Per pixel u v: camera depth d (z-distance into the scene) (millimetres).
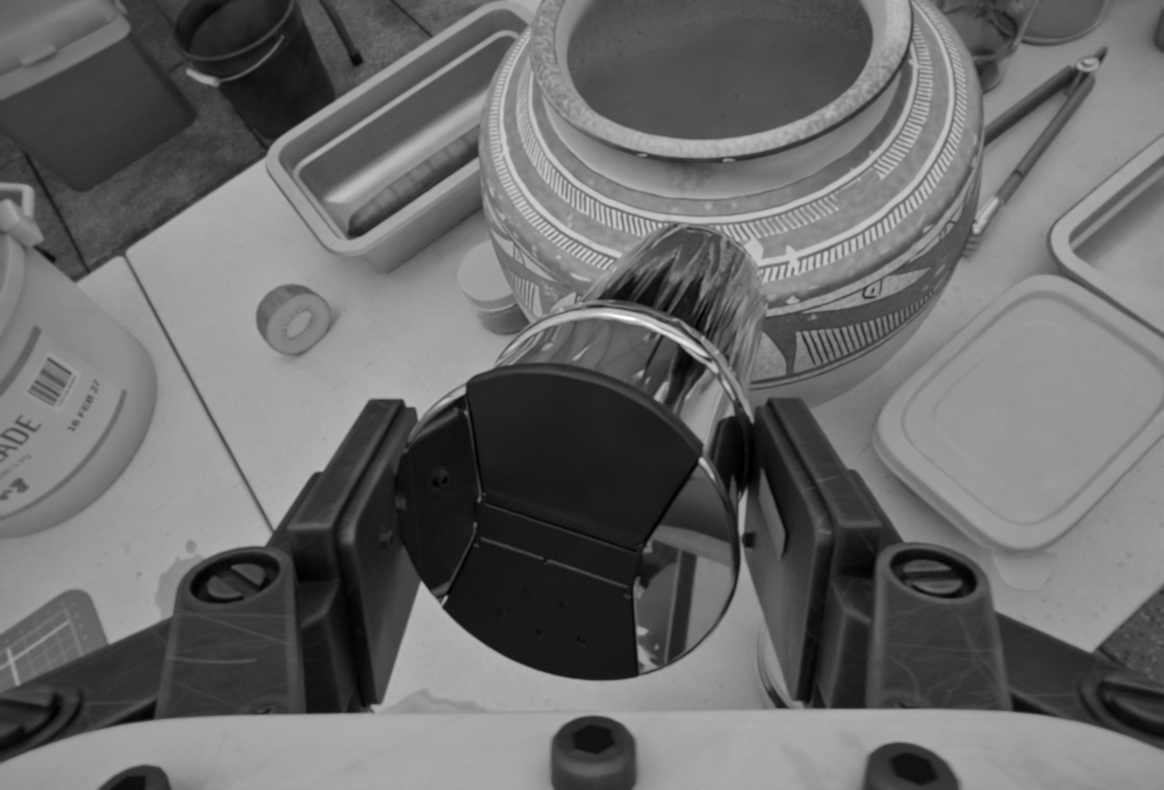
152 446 607
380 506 104
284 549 99
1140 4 644
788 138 316
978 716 59
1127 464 405
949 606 81
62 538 583
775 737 57
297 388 609
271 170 632
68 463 553
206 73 1674
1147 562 452
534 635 116
